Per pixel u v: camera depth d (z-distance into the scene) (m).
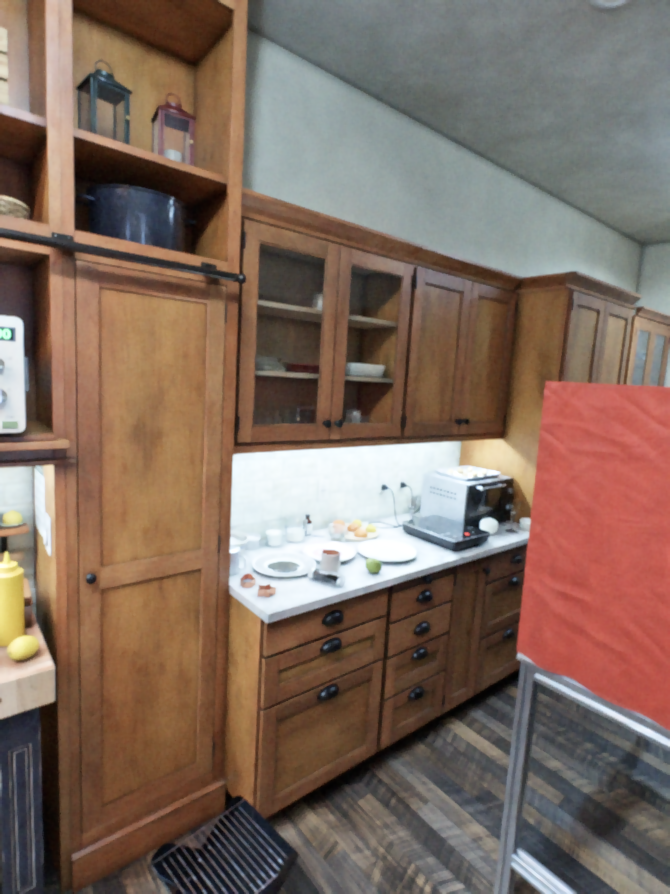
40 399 1.599
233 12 1.551
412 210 2.655
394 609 2.061
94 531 1.502
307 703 1.827
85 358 1.420
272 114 2.079
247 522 2.271
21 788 1.301
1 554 1.637
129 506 1.565
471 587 2.417
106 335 1.453
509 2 1.749
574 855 1.836
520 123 2.546
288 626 1.718
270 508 2.339
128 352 1.498
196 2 1.523
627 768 2.279
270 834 1.534
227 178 1.623
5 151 1.475
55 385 1.382
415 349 2.345
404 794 2.061
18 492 1.684
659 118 2.423
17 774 1.290
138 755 1.703
